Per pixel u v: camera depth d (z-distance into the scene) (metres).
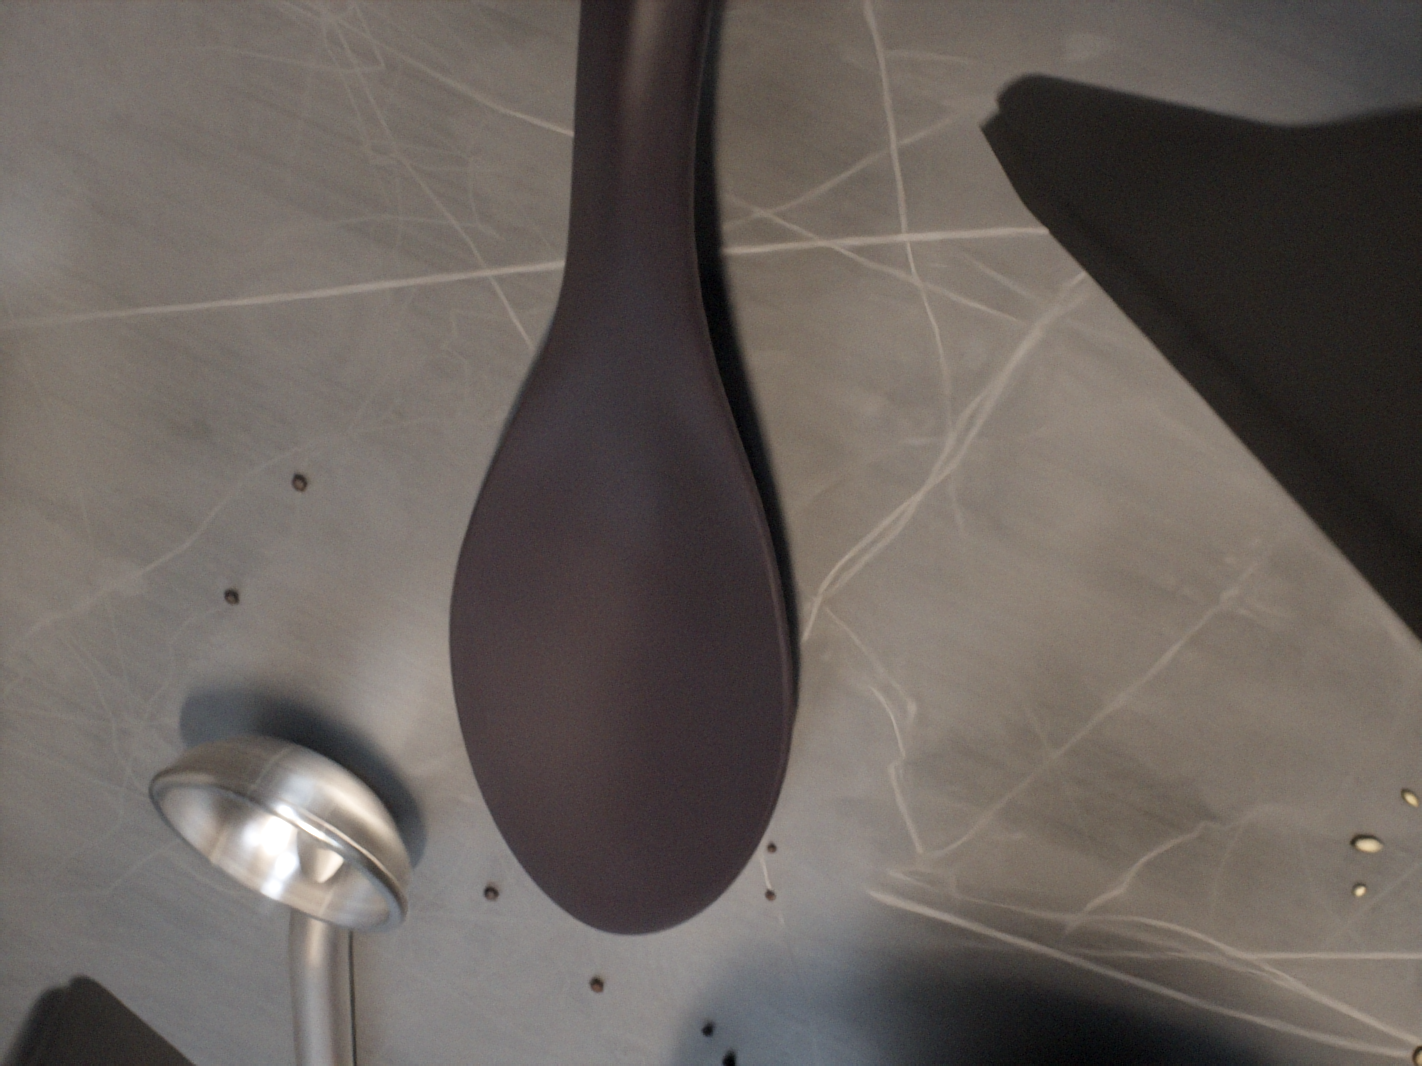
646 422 0.229
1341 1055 0.257
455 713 0.280
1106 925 0.259
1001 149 0.089
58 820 0.329
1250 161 0.067
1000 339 0.217
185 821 0.298
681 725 0.259
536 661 0.261
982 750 0.250
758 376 0.231
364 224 0.239
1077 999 0.268
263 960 0.329
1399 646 0.220
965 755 0.251
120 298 0.260
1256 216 0.063
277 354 0.255
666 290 0.210
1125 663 0.235
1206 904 0.251
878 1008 0.283
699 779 0.261
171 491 0.276
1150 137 0.075
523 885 0.295
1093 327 0.213
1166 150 0.073
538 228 0.231
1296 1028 0.257
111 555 0.288
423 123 0.228
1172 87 0.195
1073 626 0.235
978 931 0.267
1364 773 0.231
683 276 0.209
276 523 0.272
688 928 0.287
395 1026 0.326
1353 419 0.050
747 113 0.213
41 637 0.304
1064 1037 0.273
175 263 0.253
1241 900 0.248
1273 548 0.219
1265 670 0.228
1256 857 0.244
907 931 0.272
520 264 0.234
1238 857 0.245
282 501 0.269
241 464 0.268
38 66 0.243
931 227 0.213
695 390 0.220
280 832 0.304
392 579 0.270
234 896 0.322
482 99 0.224
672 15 0.190
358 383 0.253
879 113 0.208
